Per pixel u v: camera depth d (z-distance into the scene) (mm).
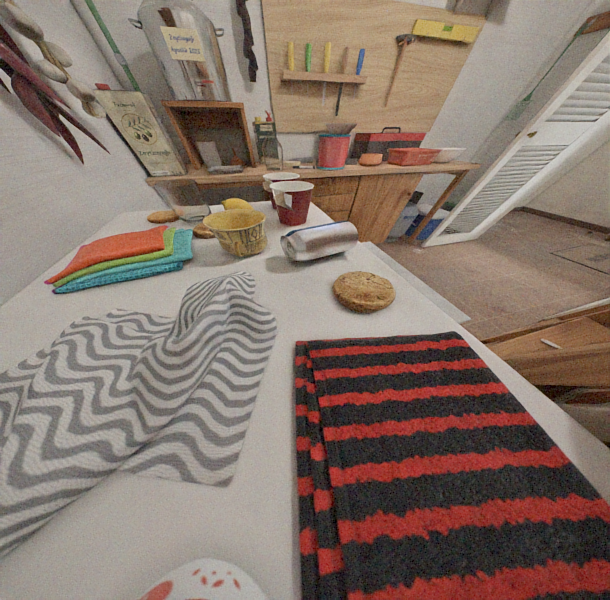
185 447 114
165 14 553
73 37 581
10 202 304
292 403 134
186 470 107
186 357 113
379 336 177
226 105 741
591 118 945
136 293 225
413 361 145
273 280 244
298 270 261
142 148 706
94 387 132
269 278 247
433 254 1620
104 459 95
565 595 72
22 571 83
